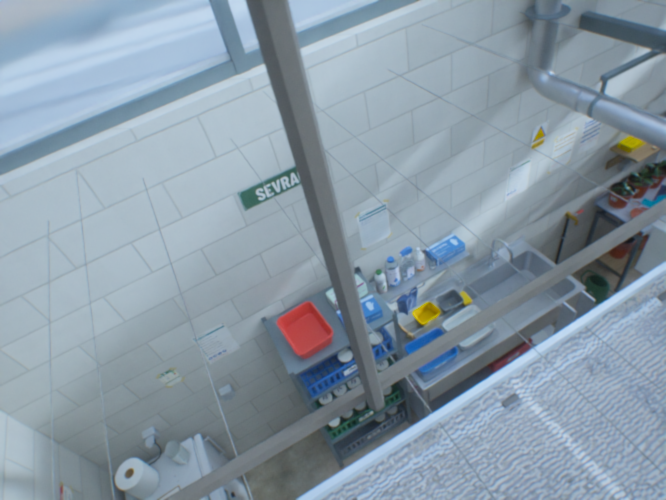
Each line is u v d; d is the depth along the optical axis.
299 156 0.369
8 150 1.599
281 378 3.146
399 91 2.134
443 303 3.301
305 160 0.368
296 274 2.570
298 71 0.317
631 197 3.541
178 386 2.679
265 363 2.950
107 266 1.965
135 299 2.144
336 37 1.870
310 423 0.731
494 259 3.410
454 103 2.345
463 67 2.227
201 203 1.997
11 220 1.655
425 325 3.185
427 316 3.251
